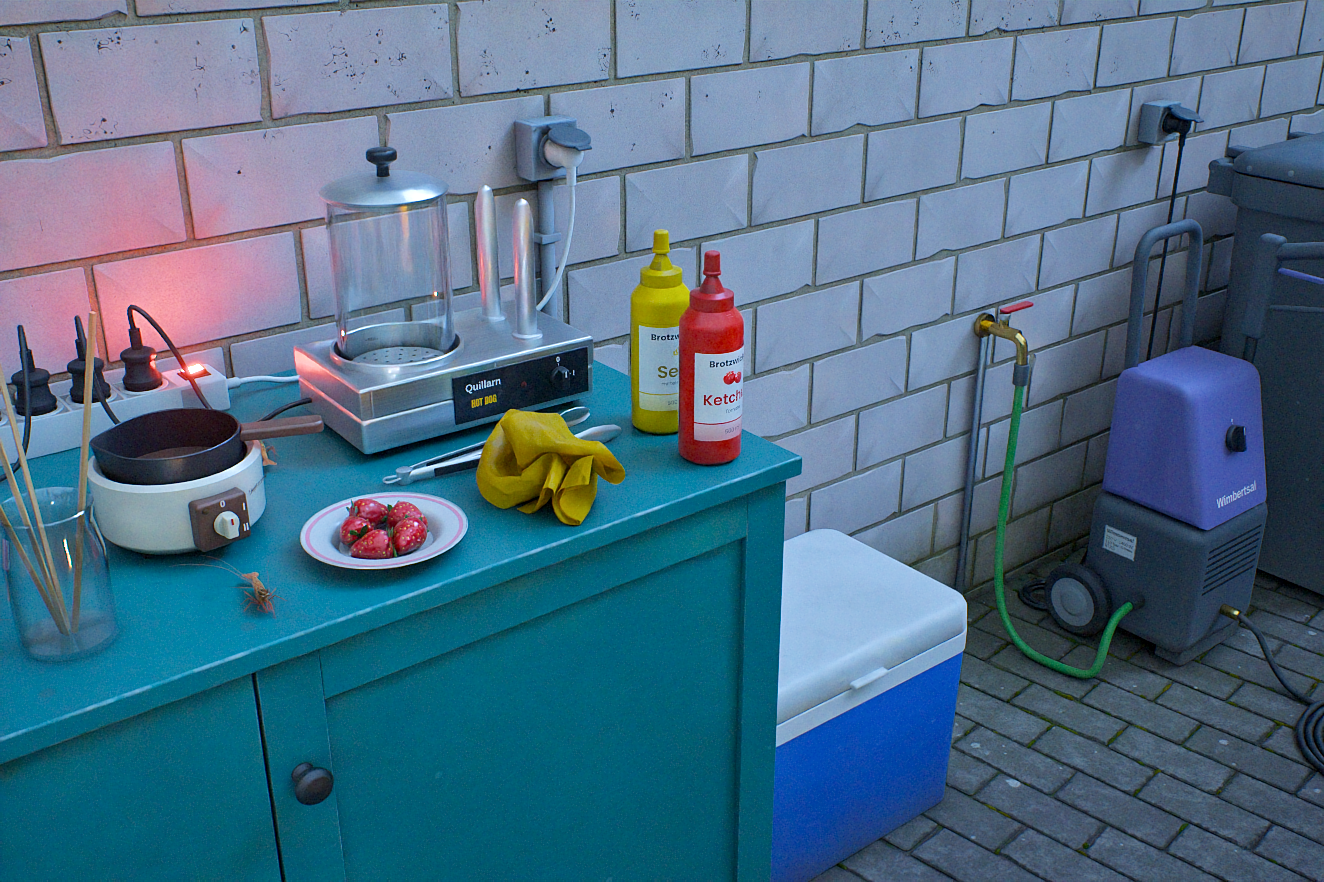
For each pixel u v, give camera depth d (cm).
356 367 141.9
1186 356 258.4
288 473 138.9
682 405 139.5
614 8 183.5
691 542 138.2
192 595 116.3
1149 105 265.9
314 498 133.6
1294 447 277.9
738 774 155.9
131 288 154.4
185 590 117.1
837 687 194.9
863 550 225.0
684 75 194.5
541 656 131.2
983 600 284.9
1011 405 271.7
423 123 170.8
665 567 137.0
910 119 226.8
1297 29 294.6
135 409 147.3
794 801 197.5
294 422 126.5
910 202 233.3
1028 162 250.3
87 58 143.8
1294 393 274.5
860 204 226.0
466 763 129.5
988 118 239.2
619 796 144.9
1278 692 254.3
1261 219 269.1
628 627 137.5
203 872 113.6
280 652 110.1
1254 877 208.5
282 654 110.3
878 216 229.3
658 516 132.3
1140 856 212.8
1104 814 222.0
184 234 156.2
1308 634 272.8
